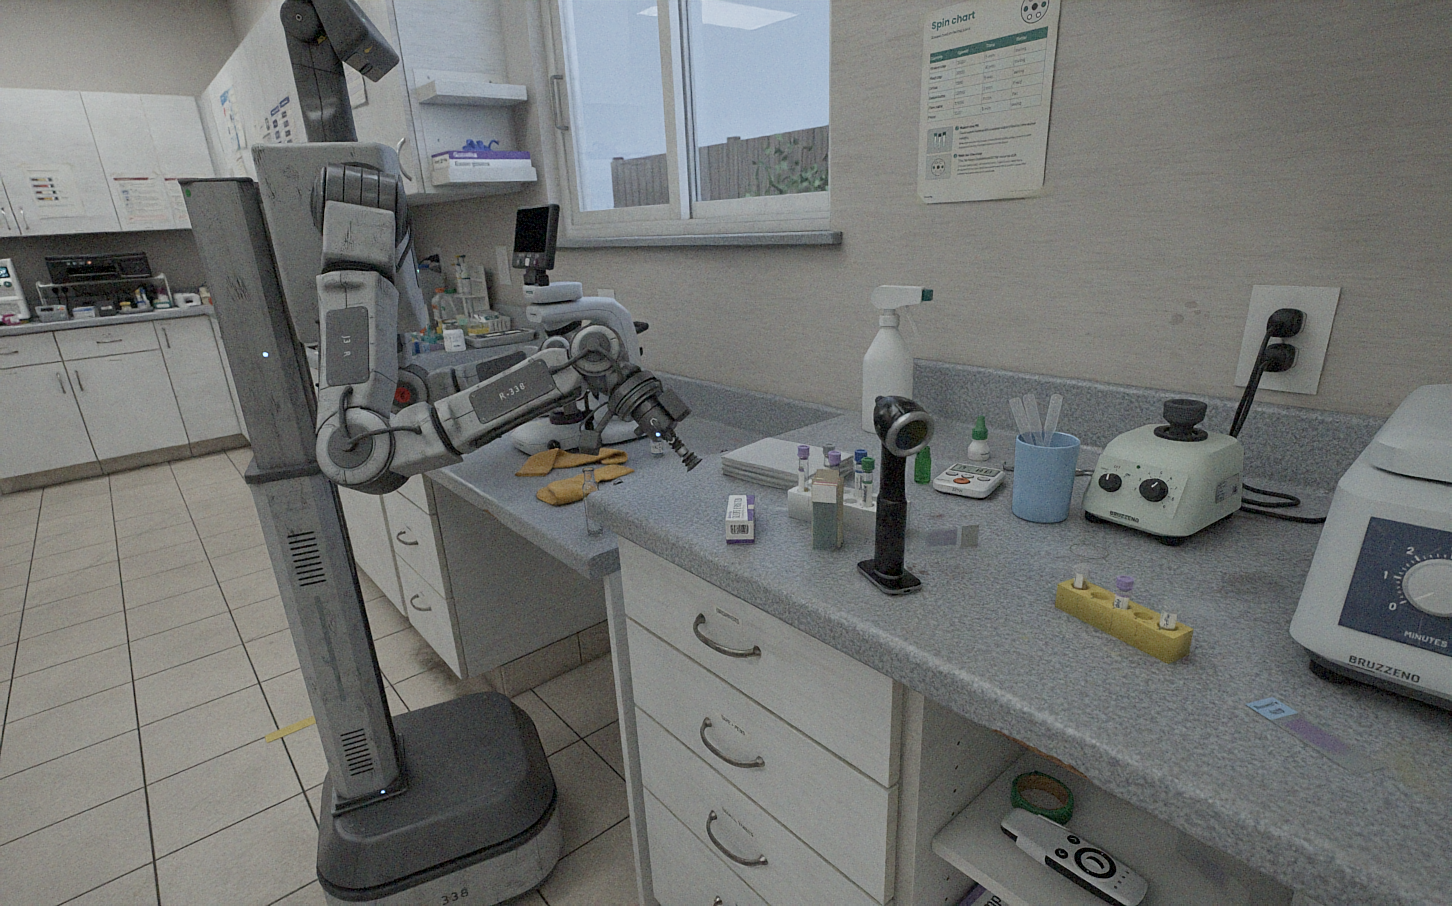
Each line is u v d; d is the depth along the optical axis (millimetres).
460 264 2517
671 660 1033
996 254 1143
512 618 2017
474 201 2555
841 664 754
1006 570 747
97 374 4151
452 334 2213
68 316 4077
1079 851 736
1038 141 1050
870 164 1279
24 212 4017
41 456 4078
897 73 1196
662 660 1054
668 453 1577
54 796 1792
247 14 4309
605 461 1524
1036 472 830
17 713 2126
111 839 1652
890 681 705
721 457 1056
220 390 4543
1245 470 937
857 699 749
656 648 1059
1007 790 845
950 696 600
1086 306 1059
